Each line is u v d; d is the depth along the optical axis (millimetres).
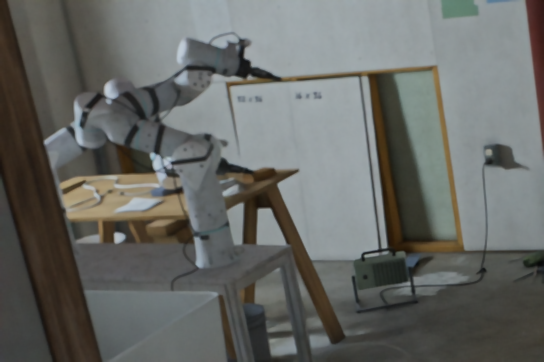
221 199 4245
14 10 6521
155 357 3108
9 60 2523
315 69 6285
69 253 2692
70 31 6922
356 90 6215
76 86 6853
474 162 6129
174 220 4696
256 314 5277
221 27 6408
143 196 5078
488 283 5843
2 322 2703
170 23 6524
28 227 2582
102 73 6824
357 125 6269
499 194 6142
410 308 5671
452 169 6207
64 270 2679
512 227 6183
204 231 4241
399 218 6537
